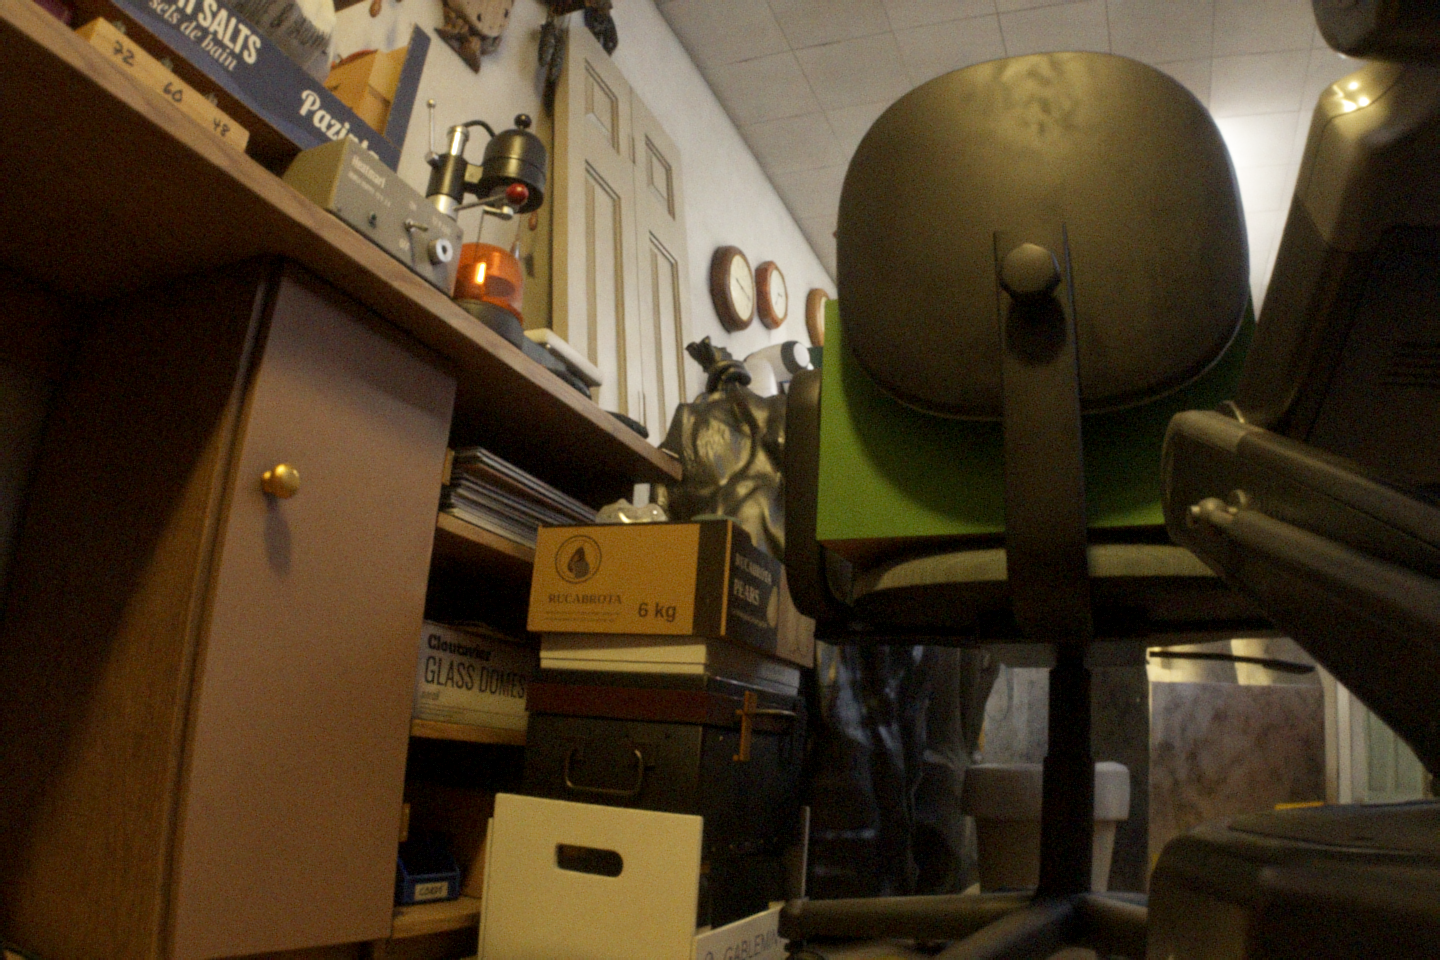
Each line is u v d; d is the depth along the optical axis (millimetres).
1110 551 826
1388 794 2919
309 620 843
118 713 743
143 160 683
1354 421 546
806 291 3704
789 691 1282
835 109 2941
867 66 2727
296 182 905
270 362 814
